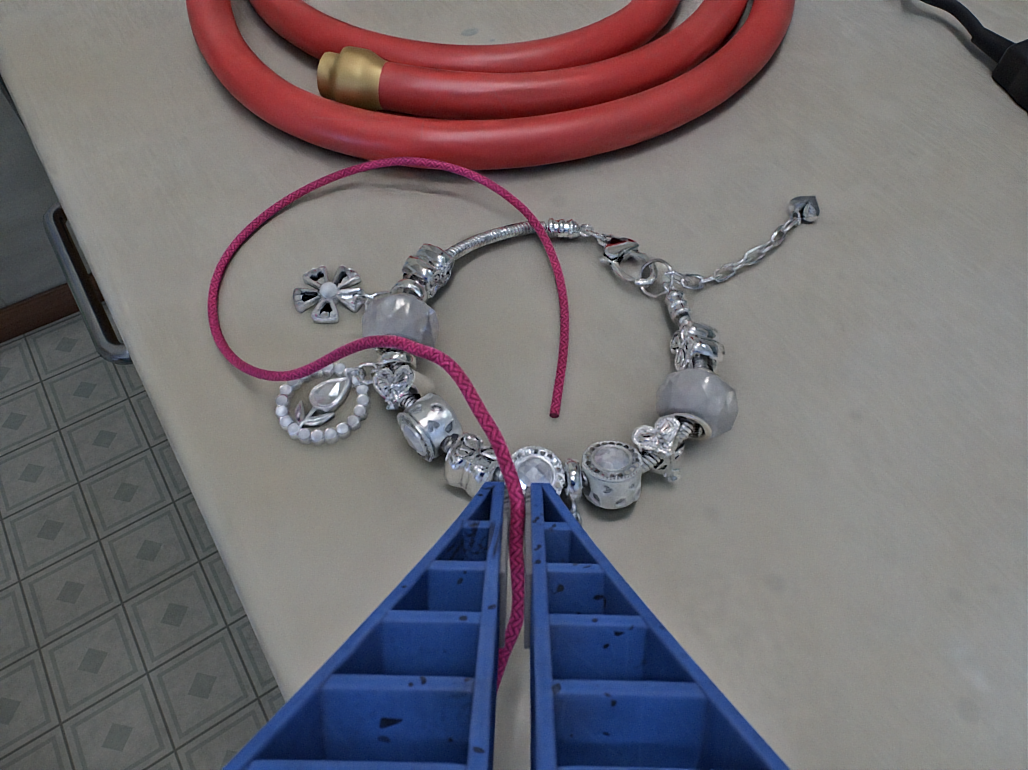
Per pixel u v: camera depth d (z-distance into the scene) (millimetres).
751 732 87
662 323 239
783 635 185
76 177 273
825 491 207
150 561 989
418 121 266
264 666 917
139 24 327
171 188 270
